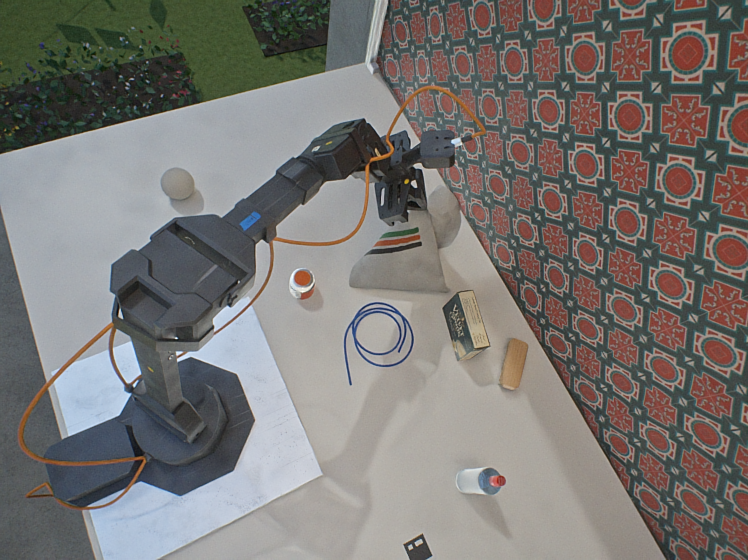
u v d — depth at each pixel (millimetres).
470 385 913
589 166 696
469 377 919
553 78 693
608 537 849
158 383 558
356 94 1135
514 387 891
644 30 549
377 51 1133
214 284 461
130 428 758
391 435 856
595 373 851
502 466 866
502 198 917
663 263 641
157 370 522
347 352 900
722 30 478
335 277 952
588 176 705
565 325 876
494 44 785
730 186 526
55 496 686
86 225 911
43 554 1323
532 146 791
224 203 974
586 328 830
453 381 911
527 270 931
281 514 781
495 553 810
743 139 498
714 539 735
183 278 455
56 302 849
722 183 533
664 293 659
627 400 805
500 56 777
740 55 473
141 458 692
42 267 868
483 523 825
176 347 461
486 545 812
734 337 588
